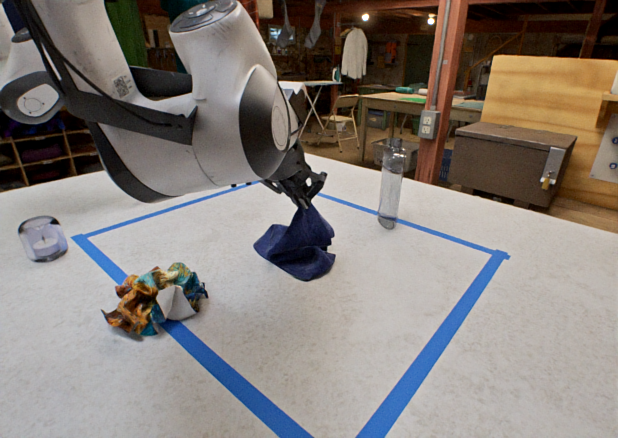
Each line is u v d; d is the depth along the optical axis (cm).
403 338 45.0
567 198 132.3
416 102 363.3
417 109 369.2
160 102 31.2
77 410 34.5
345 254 63.9
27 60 57.2
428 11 629.3
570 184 130.5
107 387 37.1
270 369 40.1
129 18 174.5
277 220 76.5
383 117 630.0
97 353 41.4
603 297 53.2
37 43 23.4
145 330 44.8
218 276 56.8
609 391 37.5
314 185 52.2
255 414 34.9
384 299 52.2
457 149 127.3
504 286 55.7
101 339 43.5
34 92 58.9
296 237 59.0
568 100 122.2
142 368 39.7
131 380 38.1
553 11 551.3
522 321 48.1
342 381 38.8
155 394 36.6
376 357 42.0
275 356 41.9
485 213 82.3
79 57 25.5
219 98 28.6
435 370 40.3
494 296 53.3
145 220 75.2
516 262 62.4
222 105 28.4
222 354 42.0
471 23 729.0
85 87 27.0
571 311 50.1
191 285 53.2
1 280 54.1
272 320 47.6
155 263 59.8
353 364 41.0
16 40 55.9
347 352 42.7
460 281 56.8
